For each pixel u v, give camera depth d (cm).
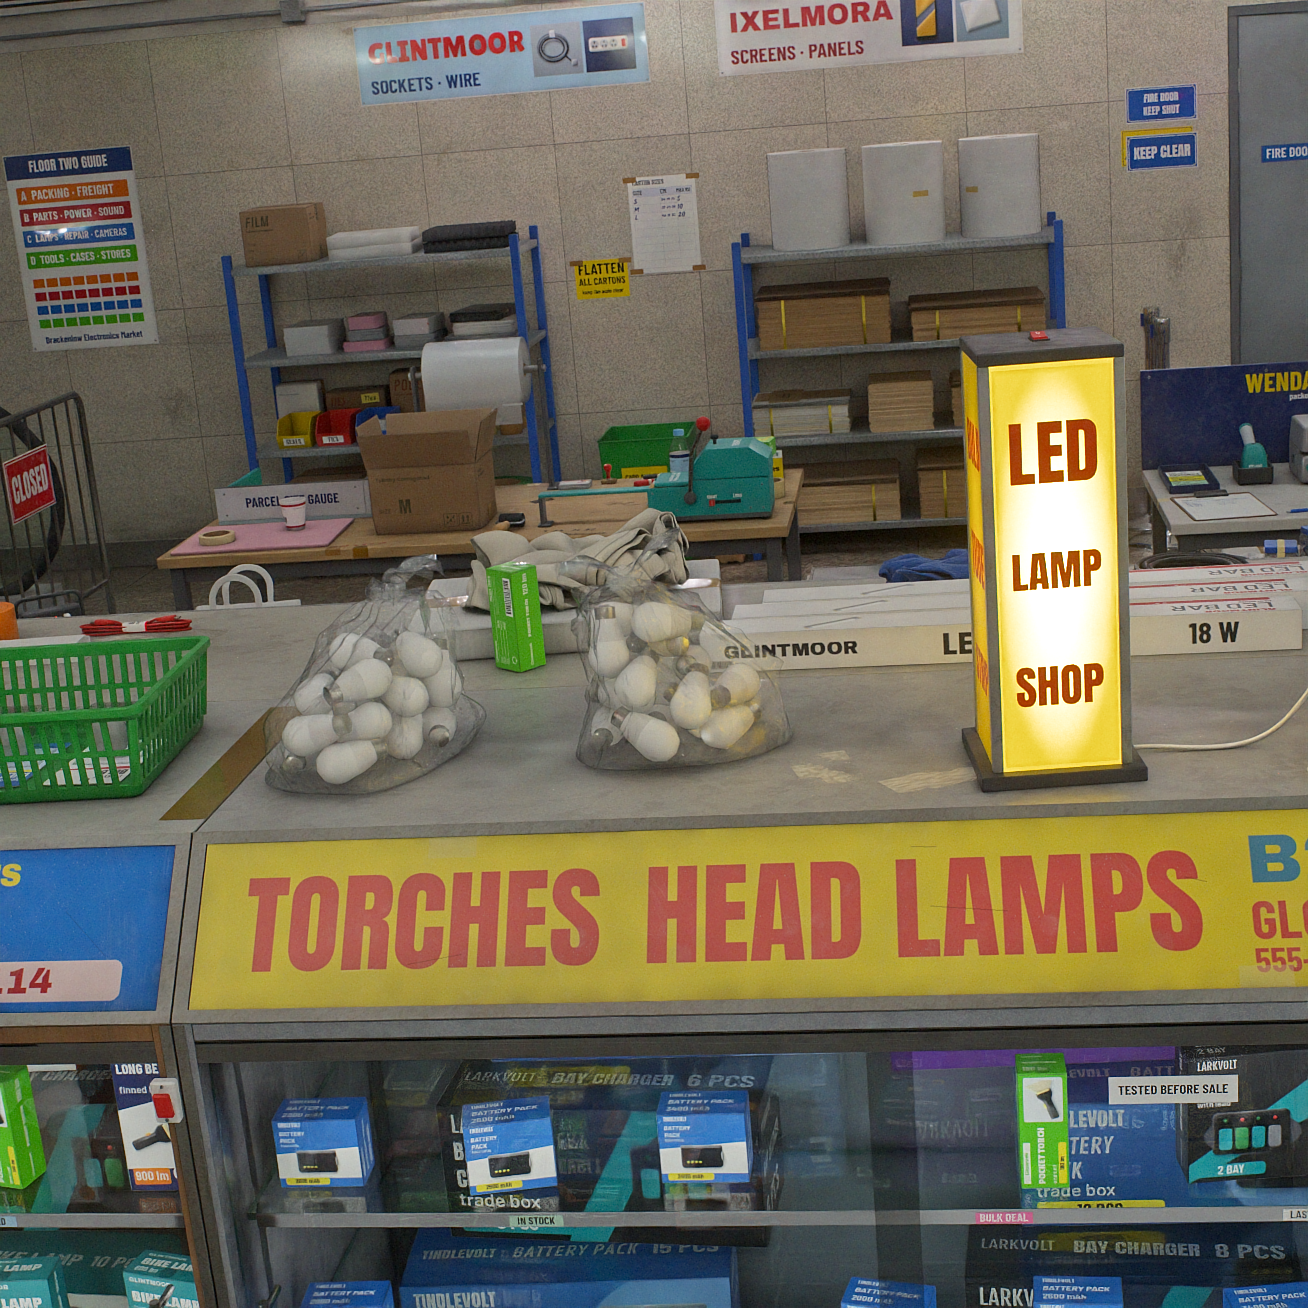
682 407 923.9
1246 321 883.9
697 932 182.2
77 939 190.6
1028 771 187.3
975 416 182.9
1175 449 609.0
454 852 188.8
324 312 931.3
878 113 877.6
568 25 882.0
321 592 892.1
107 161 922.9
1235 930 175.4
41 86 917.4
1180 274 881.3
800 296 852.5
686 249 903.5
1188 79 858.4
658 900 184.0
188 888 190.9
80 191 928.3
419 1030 183.0
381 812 194.8
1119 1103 177.4
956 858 181.6
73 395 827.2
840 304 852.5
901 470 920.1
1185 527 542.0
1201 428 606.3
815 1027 178.2
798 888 182.6
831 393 883.3
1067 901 178.6
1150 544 844.3
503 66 890.2
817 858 183.5
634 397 925.3
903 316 900.6
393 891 188.0
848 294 850.0
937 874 181.3
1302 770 185.7
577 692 227.9
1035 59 863.6
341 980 185.2
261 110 908.8
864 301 850.8
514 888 186.4
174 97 911.7
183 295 936.9
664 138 891.3
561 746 209.8
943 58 867.4
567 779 199.8
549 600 245.8
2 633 267.8
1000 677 185.1
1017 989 176.0
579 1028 181.0
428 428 601.7
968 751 196.1
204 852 192.2
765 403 873.4
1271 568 238.0
